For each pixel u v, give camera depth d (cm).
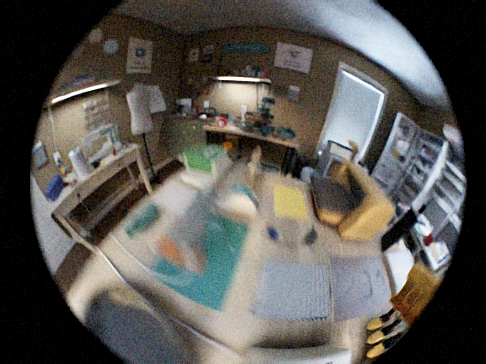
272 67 127.3
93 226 68.7
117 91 68.1
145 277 13.2
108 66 39.2
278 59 116.9
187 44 116.7
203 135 164.4
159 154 179.6
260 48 111.8
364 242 24.1
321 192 31.5
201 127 158.0
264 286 16.3
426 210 52.6
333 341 6.1
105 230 75.3
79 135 42.3
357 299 11.9
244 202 27.4
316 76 117.9
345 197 31.1
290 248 23.4
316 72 114.4
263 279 17.4
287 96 147.0
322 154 171.1
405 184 90.2
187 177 34.2
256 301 14.1
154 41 69.0
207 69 144.1
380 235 25.5
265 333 9.7
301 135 173.4
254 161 33.5
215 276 17.2
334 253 22.3
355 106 122.6
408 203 75.9
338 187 35.3
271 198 36.1
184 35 101.4
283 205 34.1
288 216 30.9
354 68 87.6
